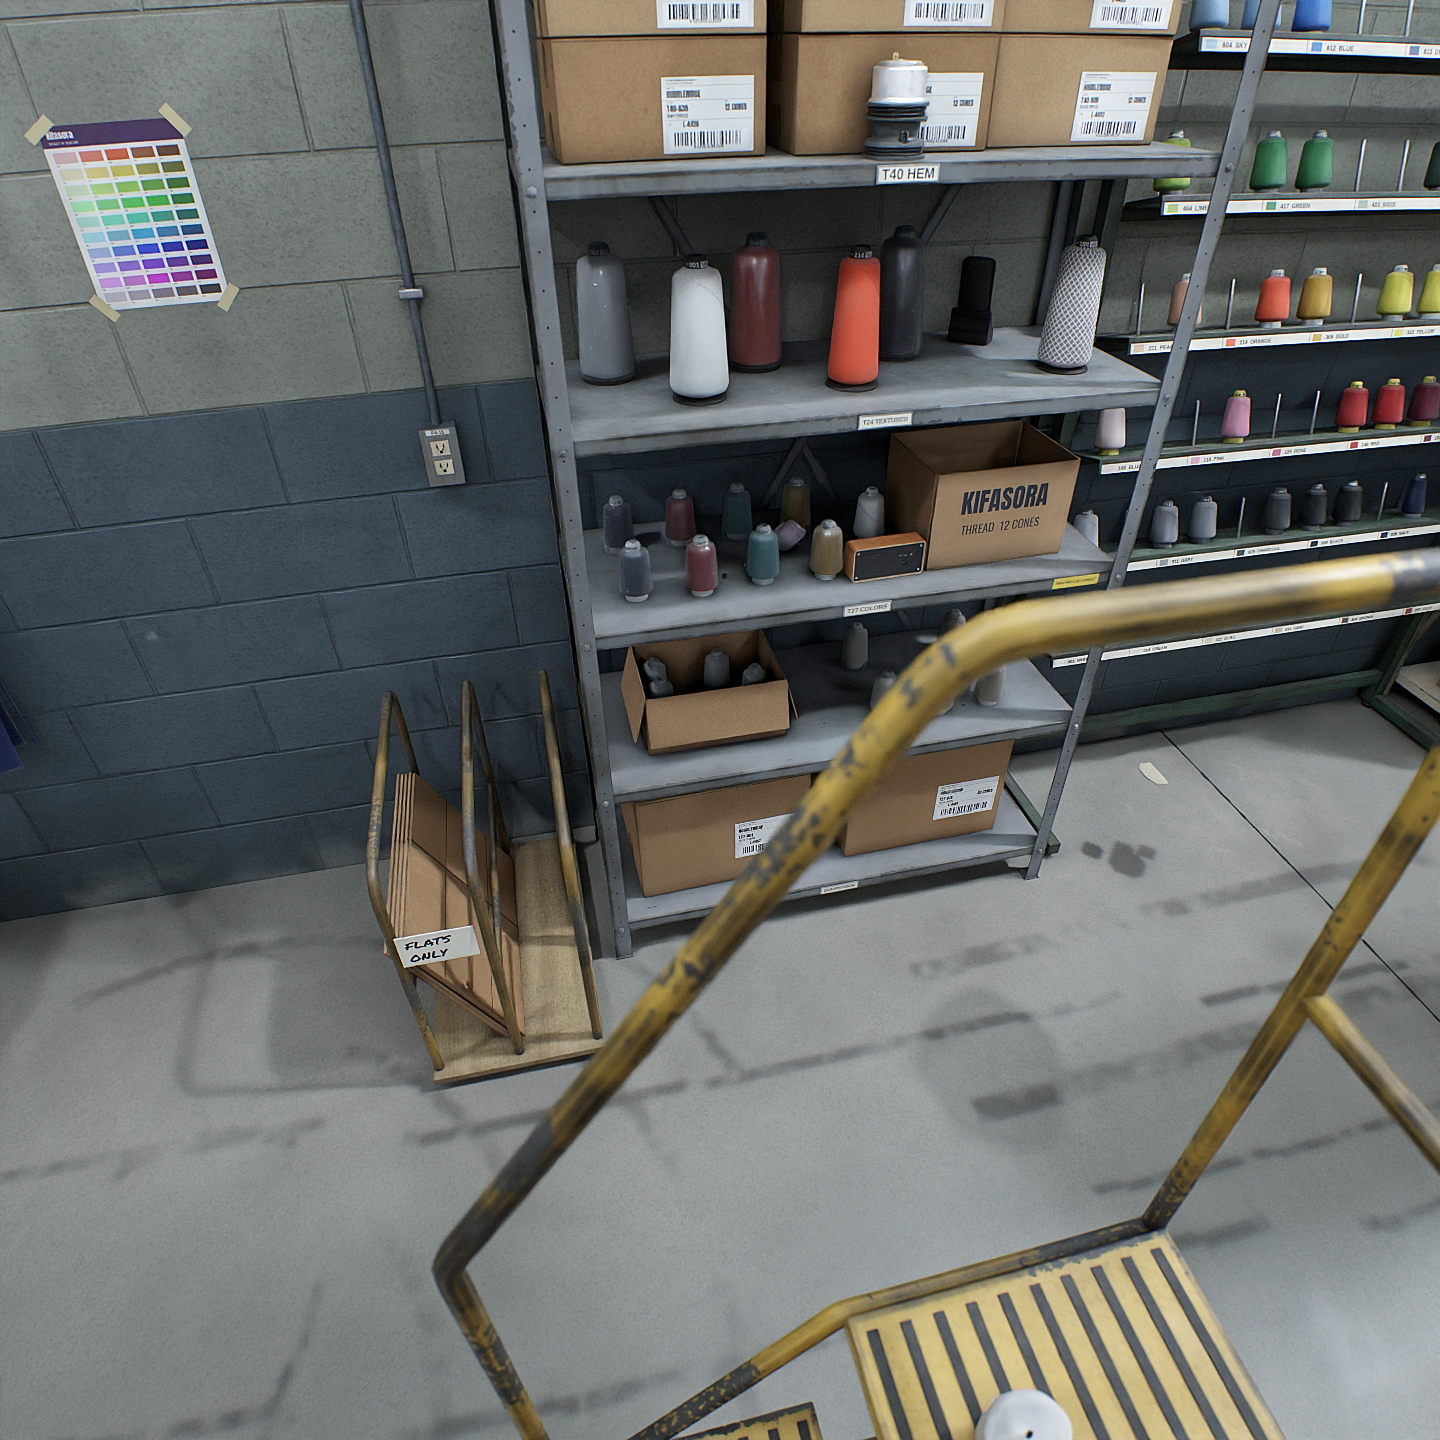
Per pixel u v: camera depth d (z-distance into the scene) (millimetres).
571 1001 2017
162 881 2307
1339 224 1948
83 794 2101
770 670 2039
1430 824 577
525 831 2484
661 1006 508
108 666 1928
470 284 1648
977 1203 1700
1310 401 2213
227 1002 2075
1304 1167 1735
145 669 1952
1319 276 1885
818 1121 1837
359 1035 2006
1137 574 2425
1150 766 2686
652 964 2152
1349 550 2549
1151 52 1375
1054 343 1614
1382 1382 1443
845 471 2049
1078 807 2556
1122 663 2614
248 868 2345
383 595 1977
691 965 494
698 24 1210
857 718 2045
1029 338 1826
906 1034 1993
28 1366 1485
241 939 2221
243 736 2107
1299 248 1962
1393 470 2408
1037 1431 749
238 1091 1898
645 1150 1794
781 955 2168
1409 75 1782
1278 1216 1664
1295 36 1524
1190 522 2224
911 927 2229
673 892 2172
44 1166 1765
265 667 2015
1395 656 2771
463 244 1606
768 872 462
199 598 1885
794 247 1736
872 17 1233
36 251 1461
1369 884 621
